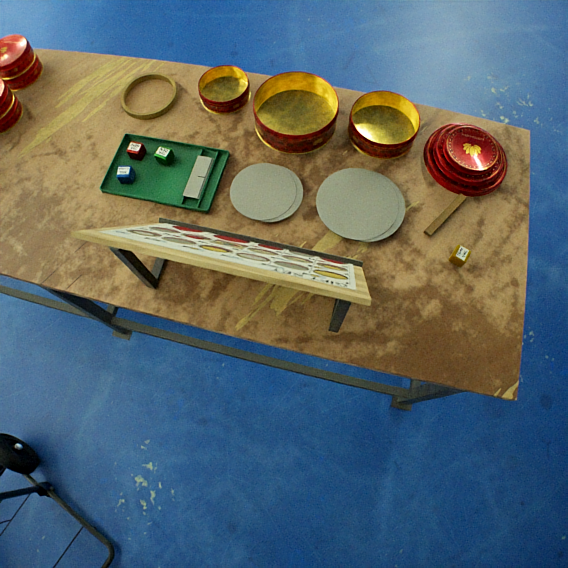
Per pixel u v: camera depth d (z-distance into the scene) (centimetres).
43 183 99.7
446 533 142.2
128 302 89.1
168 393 160.9
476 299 87.9
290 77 102.3
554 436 151.9
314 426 156.0
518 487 146.4
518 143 100.9
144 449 154.1
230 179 98.5
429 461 150.8
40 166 101.4
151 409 158.9
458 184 95.2
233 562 140.7
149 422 157.4
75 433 156.1
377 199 94.3
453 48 217.3
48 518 145.6
